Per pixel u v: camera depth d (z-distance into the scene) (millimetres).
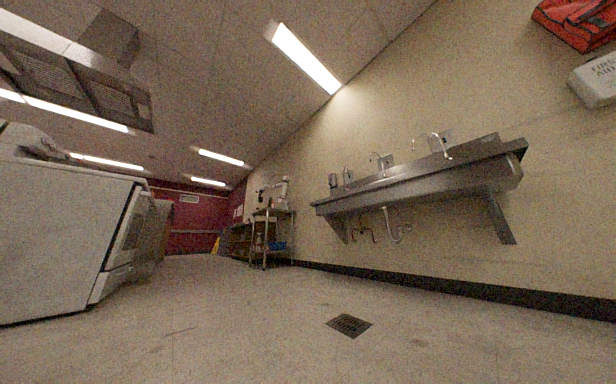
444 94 1334
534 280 838
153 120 1705
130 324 765
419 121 1446
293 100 2592
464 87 1237
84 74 1259
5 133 882
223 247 4494
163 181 5685
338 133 2267
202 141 3579
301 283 1424
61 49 1108
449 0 1453
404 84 1632
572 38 866
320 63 2060
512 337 596
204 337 644
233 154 4138
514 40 1075
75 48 1155
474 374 440
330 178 2108
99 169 1172
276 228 2957
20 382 451
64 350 585
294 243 2560
